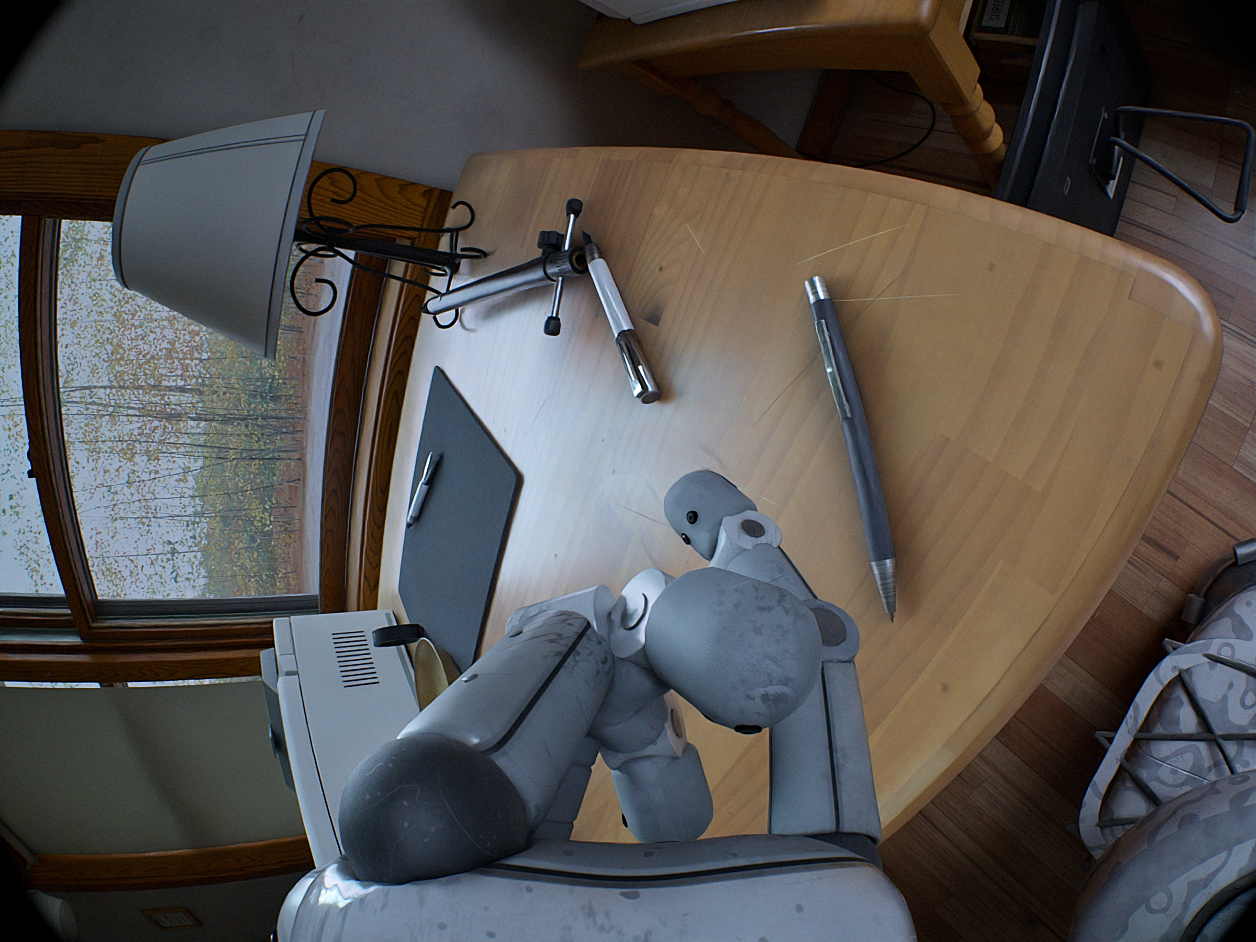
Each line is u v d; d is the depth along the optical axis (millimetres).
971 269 156
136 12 263
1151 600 527
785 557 123
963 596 159
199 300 324
